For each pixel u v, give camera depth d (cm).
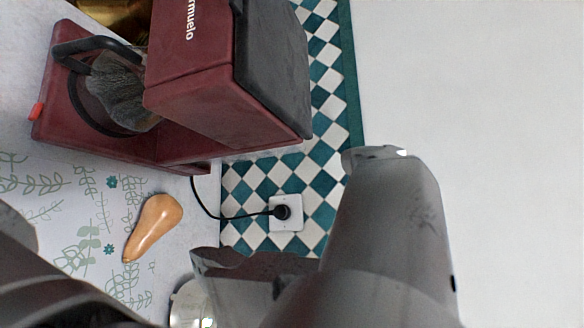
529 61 49.0
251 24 24.4
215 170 67.9
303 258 11.1
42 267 6.9
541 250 42.9
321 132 62.1
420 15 58.9
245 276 10.6
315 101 64.5
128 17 67.0
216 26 24.5
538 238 43.3
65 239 36.4
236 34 23.6
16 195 32.4
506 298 43.3
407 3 60.6
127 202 45.2
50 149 36.2
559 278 41.4
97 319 8.5
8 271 6.1
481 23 53.6
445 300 7.0
